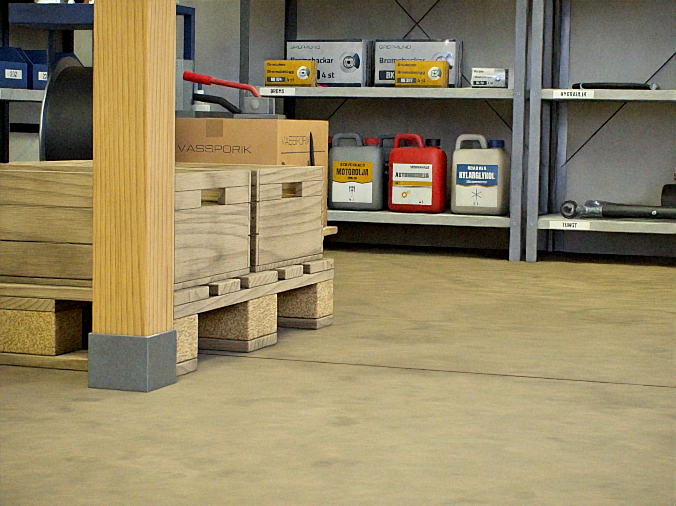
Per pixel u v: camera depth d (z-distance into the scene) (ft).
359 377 8.787
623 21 17.605
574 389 8.508
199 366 9.083
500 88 16.845
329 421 7.467
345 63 18.085
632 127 17.656
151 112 8.096
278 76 17.666
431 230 18.533
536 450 6.877
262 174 9.932
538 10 16.398
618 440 7.131
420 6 18.380
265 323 9.892
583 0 17.738
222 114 16.785
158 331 8.288
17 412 7.557
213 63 19.314
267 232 10.051
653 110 17.565
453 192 17.106
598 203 17.154
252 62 19.140
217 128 13.903
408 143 18.041
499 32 18.087
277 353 9.652
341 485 6.144
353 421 7.477
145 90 8.061
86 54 18.658
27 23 12.222
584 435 7.233
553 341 10.416
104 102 8.145
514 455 6.764
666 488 6.190
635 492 6.112
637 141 17.649
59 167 10.139
